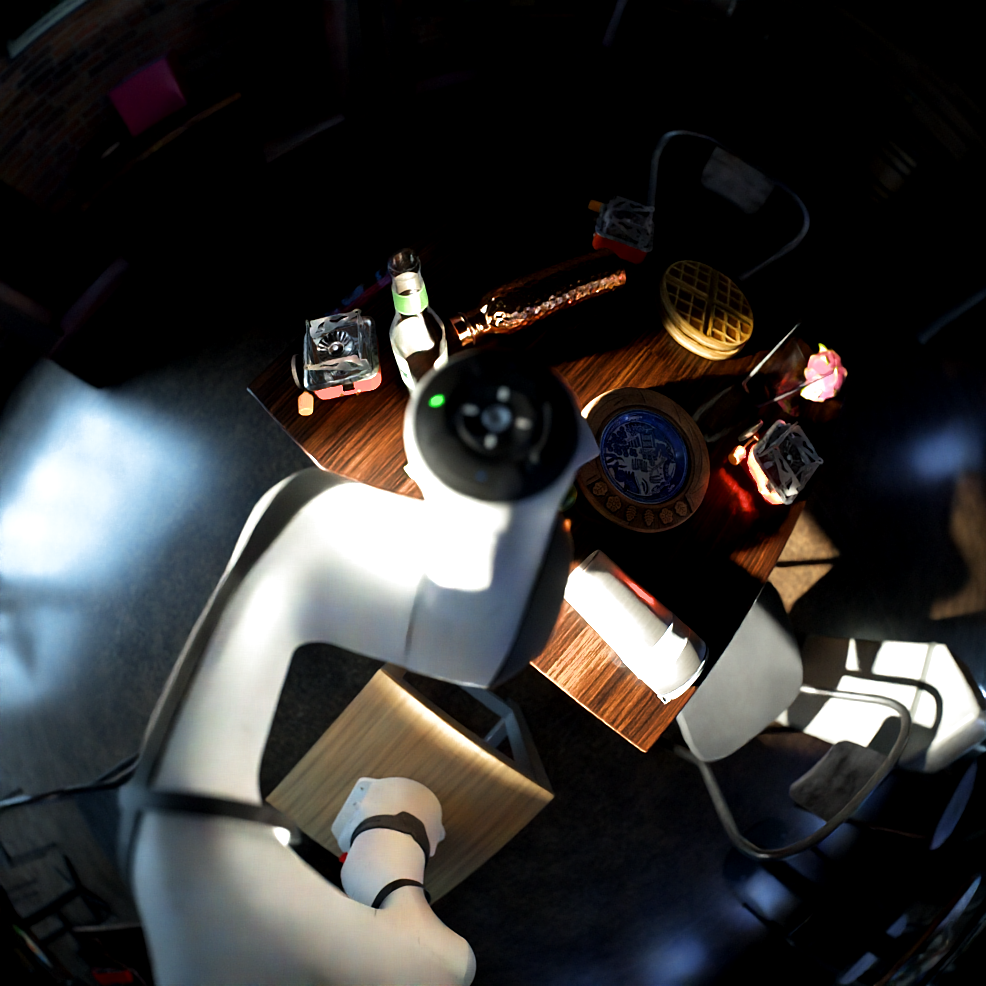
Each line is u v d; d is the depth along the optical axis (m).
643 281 0.570
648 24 1.726
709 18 1.677
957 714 0.415
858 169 1.848
